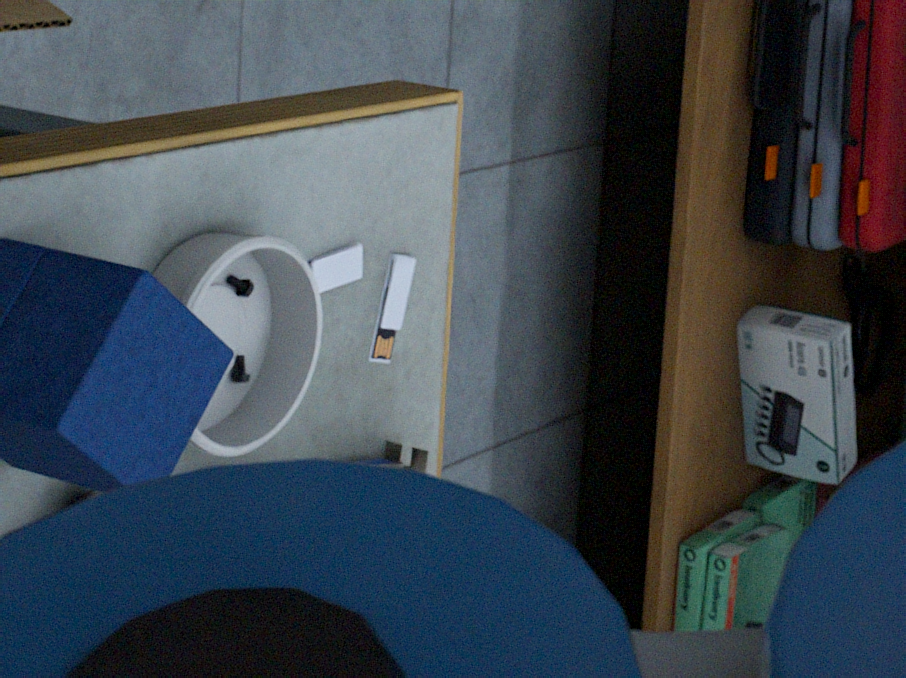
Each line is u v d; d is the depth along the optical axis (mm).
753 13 2203
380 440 823
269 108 767
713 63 2147
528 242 2358
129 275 622
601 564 2601
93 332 614
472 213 2258
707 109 2150
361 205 792
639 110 2519
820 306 2445
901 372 2675
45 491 676
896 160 2218
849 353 2271
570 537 2529
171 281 697
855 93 2189
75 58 1746
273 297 749
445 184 835
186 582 62
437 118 824
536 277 2382
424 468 819
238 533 64
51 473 649
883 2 2159
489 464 2357
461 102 837
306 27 1985
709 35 2131
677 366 2177
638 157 2533
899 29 2176
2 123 861
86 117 1766
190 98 1867
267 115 754
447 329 852
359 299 799
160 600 62
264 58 1942
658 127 2563
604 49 2433
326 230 776
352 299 796
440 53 2168
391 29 2094
